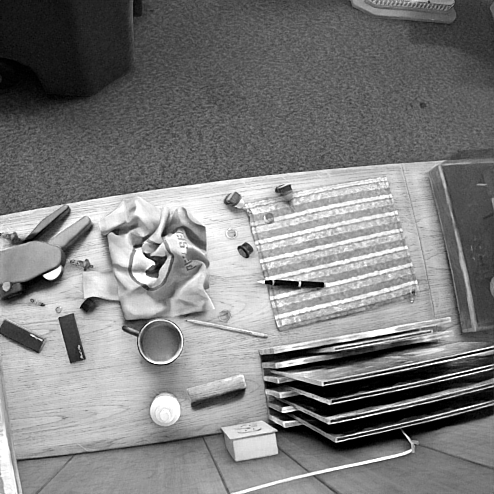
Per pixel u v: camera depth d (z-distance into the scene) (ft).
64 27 4.538
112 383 3.049
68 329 3.049
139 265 2.988
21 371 3.056
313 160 6.088
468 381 2.144
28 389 3.045
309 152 6.099
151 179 6.059
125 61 5.852
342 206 3.148
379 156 6.099
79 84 5.806
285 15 6.320
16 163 6.088
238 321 3.087
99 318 3.089
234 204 3.055
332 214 3.142
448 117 6.170
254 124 6.136
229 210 3.158
